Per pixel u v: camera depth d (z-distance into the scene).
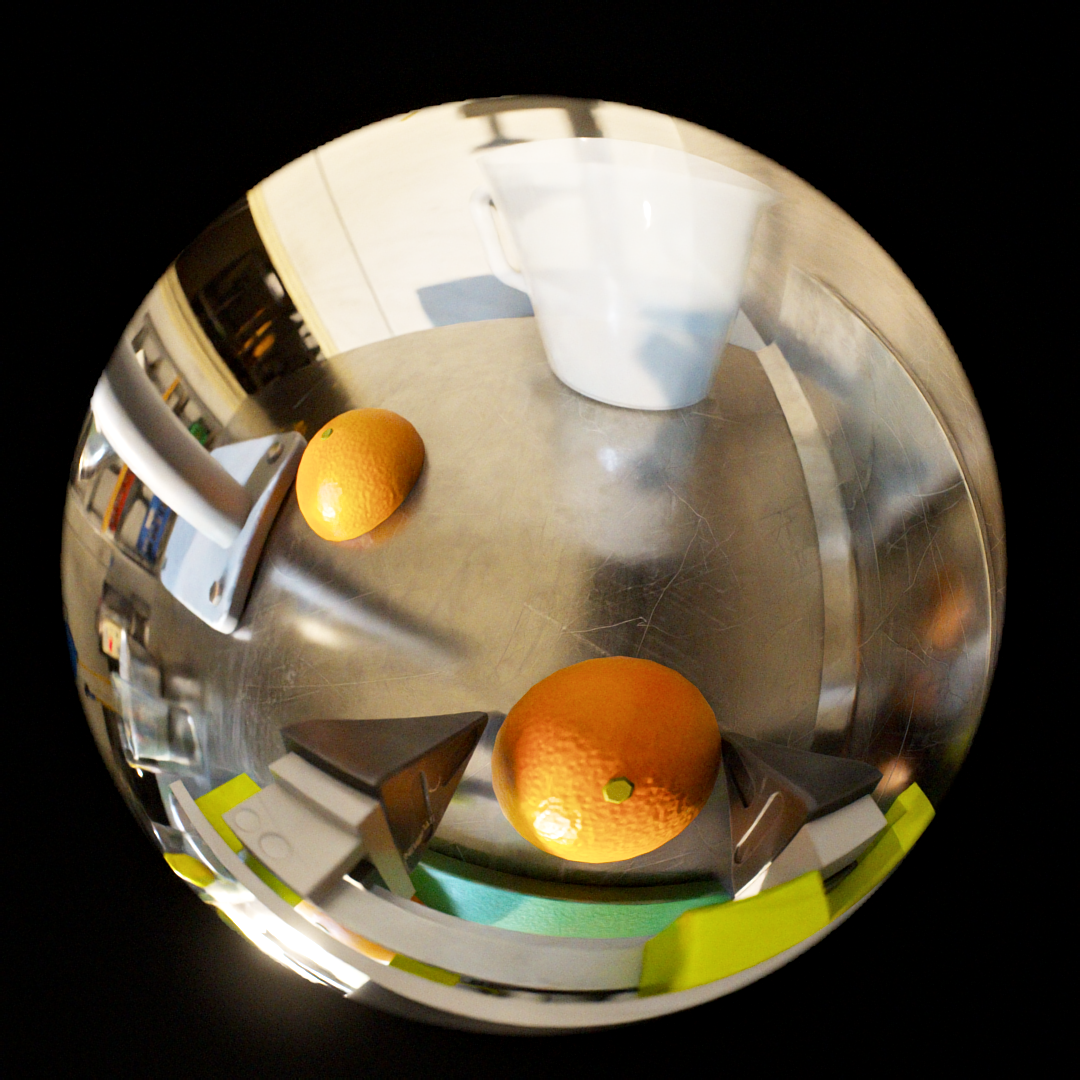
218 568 0.141
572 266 0.486
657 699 0.080
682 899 0.057
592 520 0.133
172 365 0.484
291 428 0.204
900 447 0.051
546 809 0.069
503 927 0.060
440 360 0.195
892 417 0.051
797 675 0.096
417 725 0.075
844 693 0.079
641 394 0.157
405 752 0.056
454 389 0.178
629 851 0.063
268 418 0.229
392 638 0.125
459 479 0.149
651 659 0.110
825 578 0.106
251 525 0.146
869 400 0.065
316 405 0.208
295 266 0.388
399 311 0.643
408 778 0.051
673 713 0.077
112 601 0.398
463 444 0.158
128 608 0.558
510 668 0.116
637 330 0.184
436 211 0.336
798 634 0.102
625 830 0.061
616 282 0.503
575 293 0.559
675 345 0.174
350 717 0.115
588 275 0.502
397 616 0.129
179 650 0.146
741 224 0.122
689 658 0.108
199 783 0.096
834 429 0.103
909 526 0.052
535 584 0.126
